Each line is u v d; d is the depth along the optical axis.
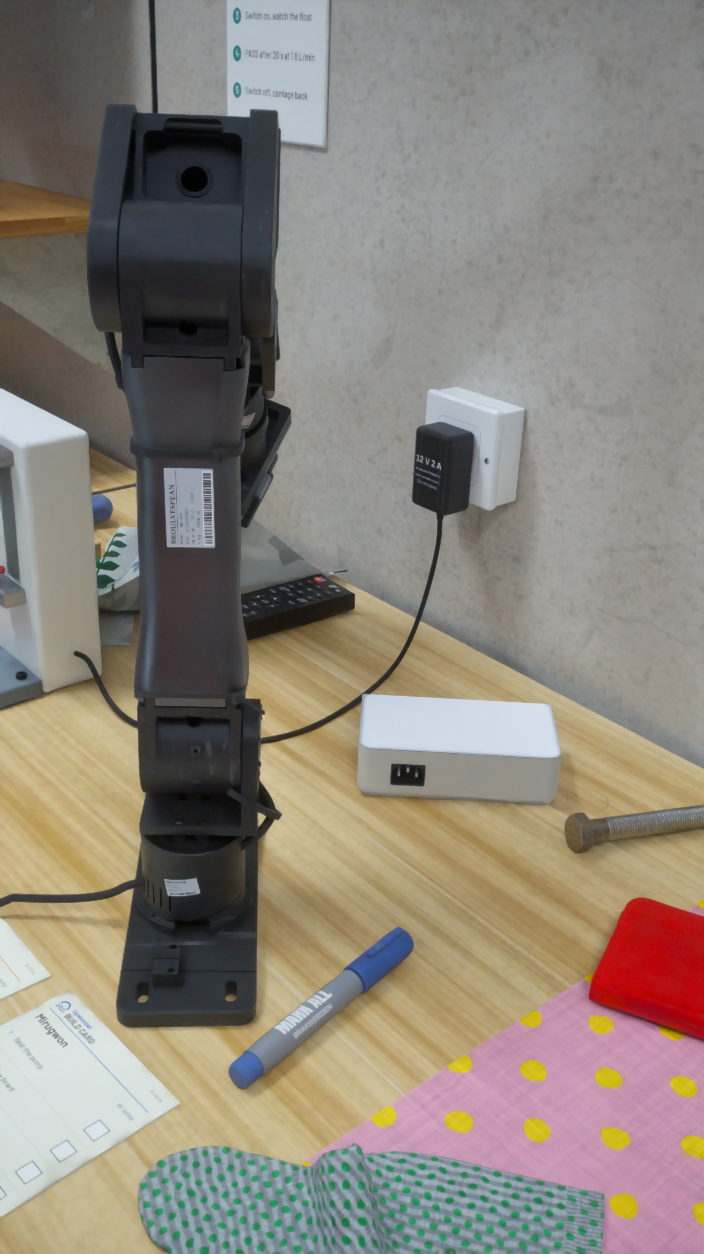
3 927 0.714
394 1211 0.547
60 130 1.423
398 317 1.058
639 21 0.803
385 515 1.142
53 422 0.920
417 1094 0.613
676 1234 0.546
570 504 0.960
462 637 1.101
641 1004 0.657
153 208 0.568
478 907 0.749
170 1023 0.648
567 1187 0.562
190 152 0.628
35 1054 0.627
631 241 0.852
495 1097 0.613
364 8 0.994
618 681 0.969
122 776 0.865
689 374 0.844
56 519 0.912
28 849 0.785
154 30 1.230
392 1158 0.573
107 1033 0.642
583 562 0.965
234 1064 0.610
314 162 1.090
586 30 0.837
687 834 0.827
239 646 0.656
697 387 0.841
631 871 0.788
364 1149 0.582
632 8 0.805
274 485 1.271
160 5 1.208
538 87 0.880
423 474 0.987
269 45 1.092
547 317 0.929
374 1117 0.599
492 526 1.034
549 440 0.959
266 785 0.862
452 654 1.056
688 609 0.897
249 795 0.680
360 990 0.667
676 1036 0.655
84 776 0.863
